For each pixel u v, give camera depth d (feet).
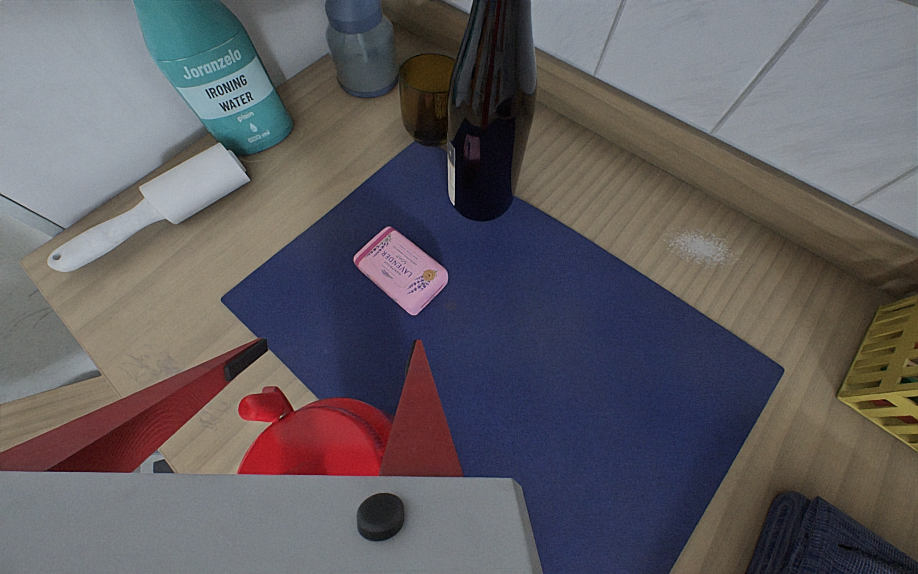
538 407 1.134
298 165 1.558
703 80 1.217
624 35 1.279
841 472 1.056
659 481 1.046
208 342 1.250
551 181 1.498
